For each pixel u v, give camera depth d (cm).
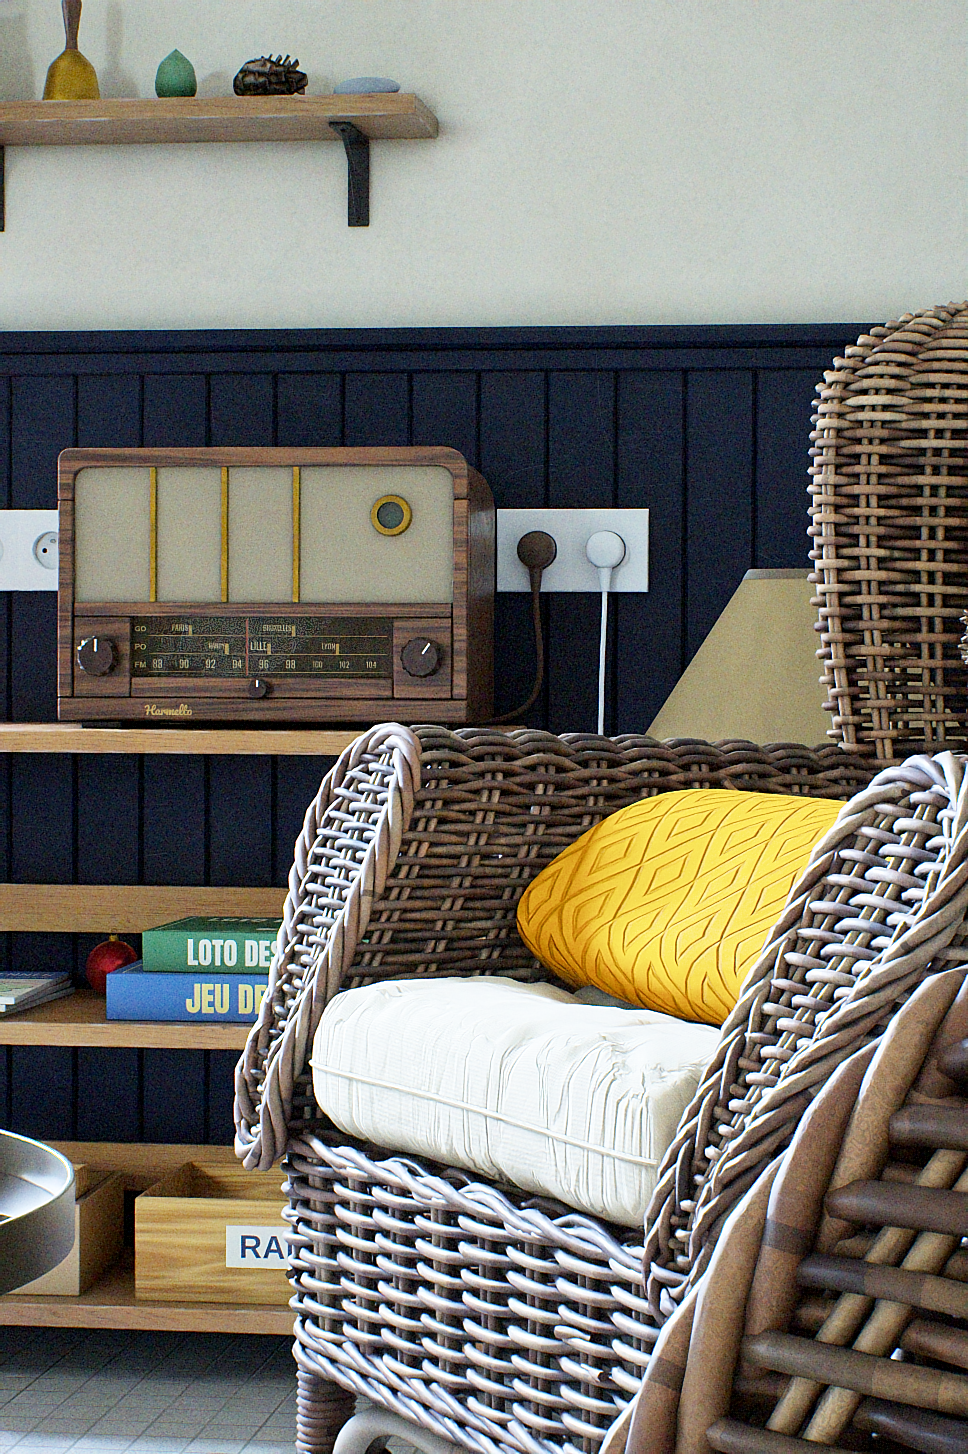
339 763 246.5
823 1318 63.0
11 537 330.2
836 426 258.0
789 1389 62.6
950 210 319.4
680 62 322.8
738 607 299.9
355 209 326.4
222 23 329.2
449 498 298.4
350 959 232.0
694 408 321.3
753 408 320.6
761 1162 175.8
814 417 260.5
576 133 324.4
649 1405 63.5
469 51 325.7
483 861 238.6
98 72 331.1
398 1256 216.1
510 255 325.6
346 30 327.4
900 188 320.1
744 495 320.8
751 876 217.7
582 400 322.8
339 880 238.0
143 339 327.7
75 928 329.0
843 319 321.2
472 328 323.3
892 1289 61.0
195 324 330.3
